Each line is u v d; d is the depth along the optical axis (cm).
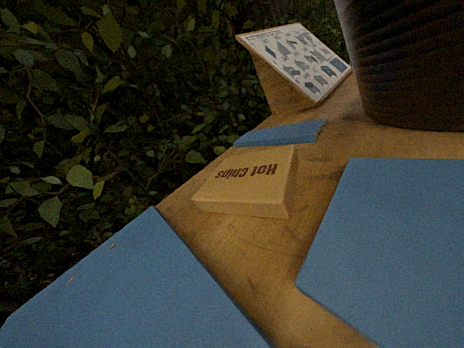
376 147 18.6
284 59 43.0
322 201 15.4
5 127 81.9
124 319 12.1
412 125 17.7
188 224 21.8
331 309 7.8
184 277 13.0
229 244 15.8
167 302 11.8
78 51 46.1
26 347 13.9
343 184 14.1
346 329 8.0
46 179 43.0
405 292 7.2
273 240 14.1
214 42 92.2
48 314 16.3
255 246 14.4
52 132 104.0
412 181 11.5
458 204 9.2
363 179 13.6
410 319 6.5
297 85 39.8
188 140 72.2
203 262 15.3
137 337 10.6
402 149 16.6
